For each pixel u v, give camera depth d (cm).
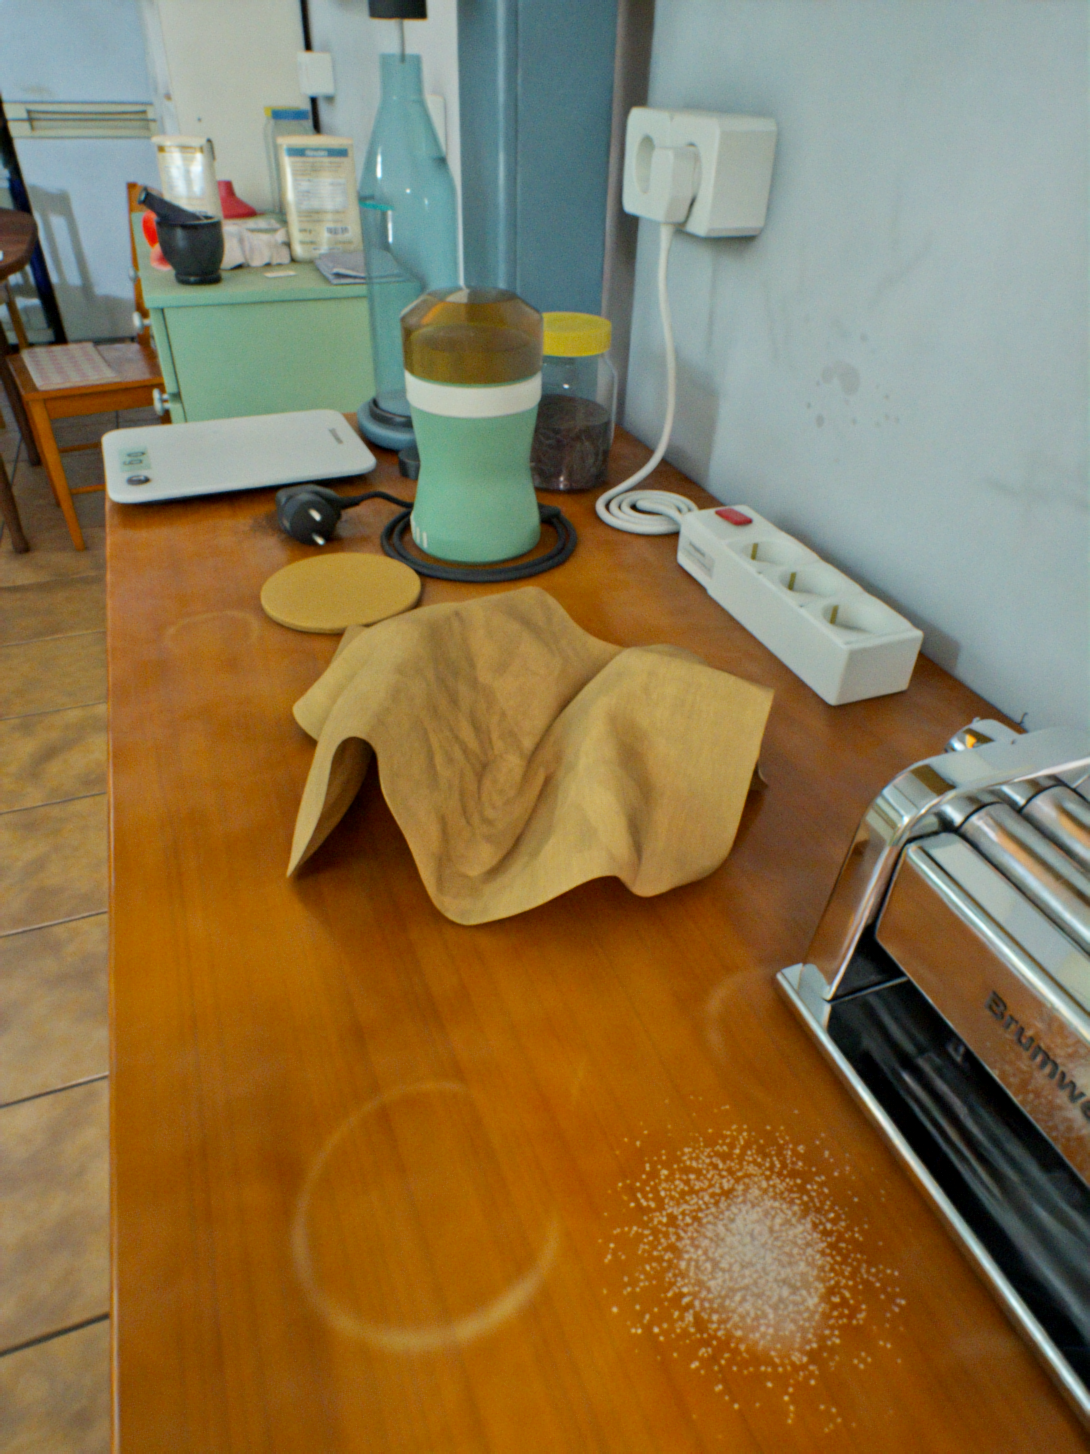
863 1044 34.4
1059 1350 26.4
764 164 65.0
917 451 57.6
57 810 175.9
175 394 153.1
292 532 69.2
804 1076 34.9
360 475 82.5
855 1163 32.2
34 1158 121.3
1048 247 46.5
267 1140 32.3
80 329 412.4
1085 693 49.6
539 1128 32.9
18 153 371.0
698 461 82.8
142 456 80.0
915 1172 30.8
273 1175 31.4
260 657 57.7
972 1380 26.9
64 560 260.0
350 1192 30.9
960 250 51.6
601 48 73.3
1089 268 44.7
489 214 79.8
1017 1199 29.9
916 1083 33.2
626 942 39.9
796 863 44.1
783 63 62.1
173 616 61.6
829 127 59.3
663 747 41.9
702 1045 35.8
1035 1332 26.8
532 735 50.8
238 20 194.7
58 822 173.2
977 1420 26.2
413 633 43.5
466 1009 36.9
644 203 73.5
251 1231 29.9
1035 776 32.0
